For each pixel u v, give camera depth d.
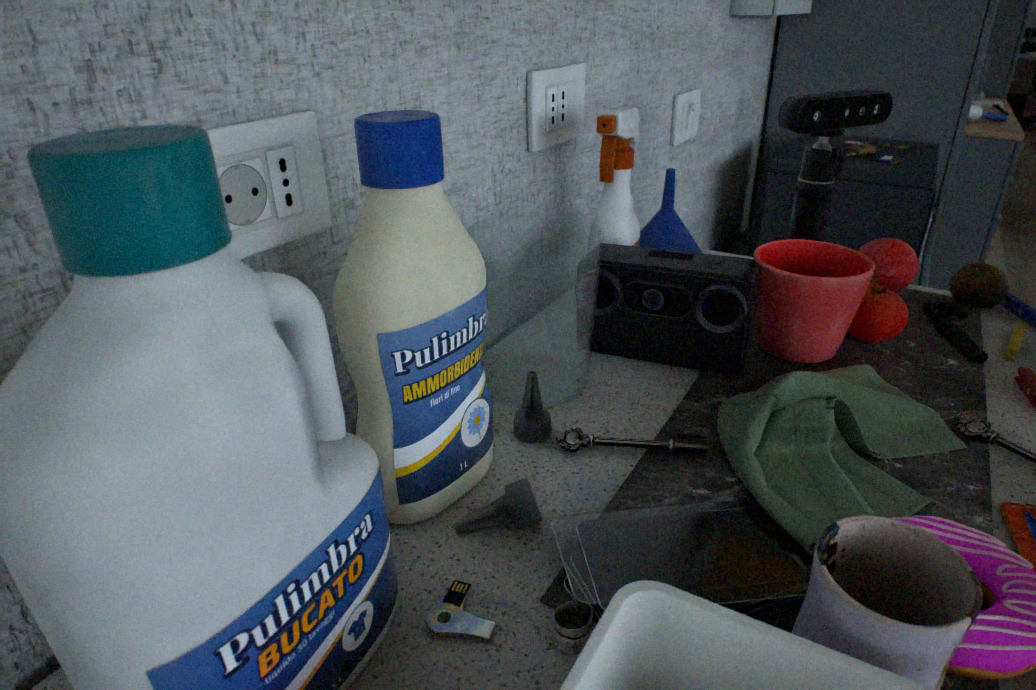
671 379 0.612
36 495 0.194
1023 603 0.328
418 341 0.385
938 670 0.272
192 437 0.219
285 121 0.403
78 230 0.204
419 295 0.376
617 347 0.646
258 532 0.253
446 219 0.384
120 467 0.203
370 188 0.370
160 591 0.224
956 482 0.468
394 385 0.392
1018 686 0.328
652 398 0.584
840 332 0.609
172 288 0.220
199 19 0.350
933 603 0.302
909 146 1.327
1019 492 0.461
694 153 1.167
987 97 2.707
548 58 0.668
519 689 0.337
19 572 0.216
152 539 0.215
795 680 0.271
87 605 0.213
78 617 0.216
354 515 0.309
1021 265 3.289
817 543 0.299
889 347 0.653
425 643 0.362
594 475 0.490
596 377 0.618
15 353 0.310
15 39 0.280
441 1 0.511
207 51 0.358
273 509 0.258
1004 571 0.353
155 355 0.214
